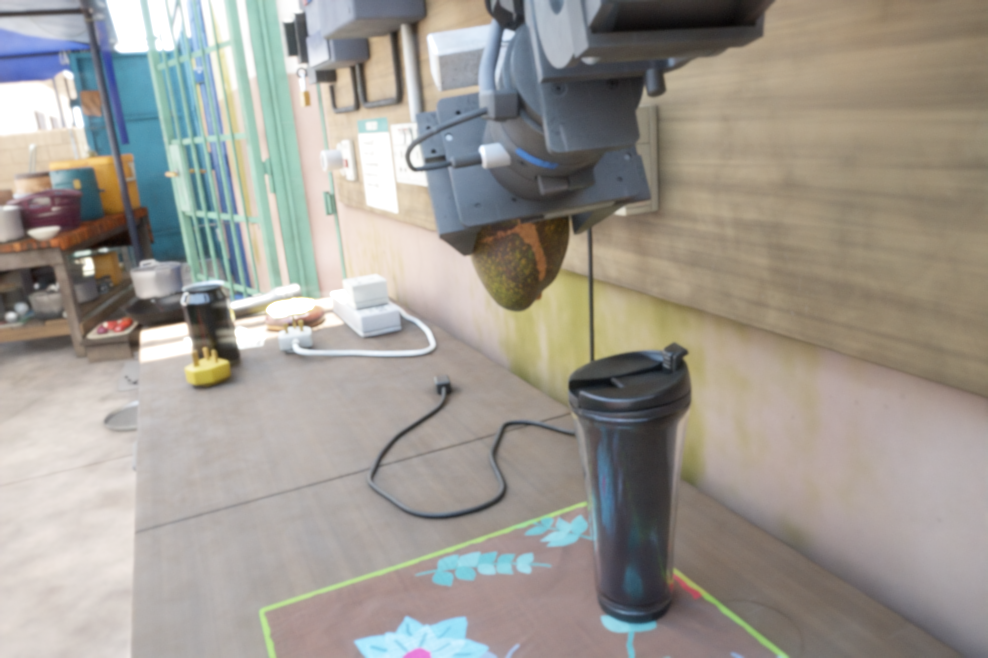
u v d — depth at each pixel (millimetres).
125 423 3130
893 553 465
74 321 4145
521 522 575
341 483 663
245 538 585
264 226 2610
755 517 583
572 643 437
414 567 526
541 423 744
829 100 429
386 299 1153
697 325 605
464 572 515
